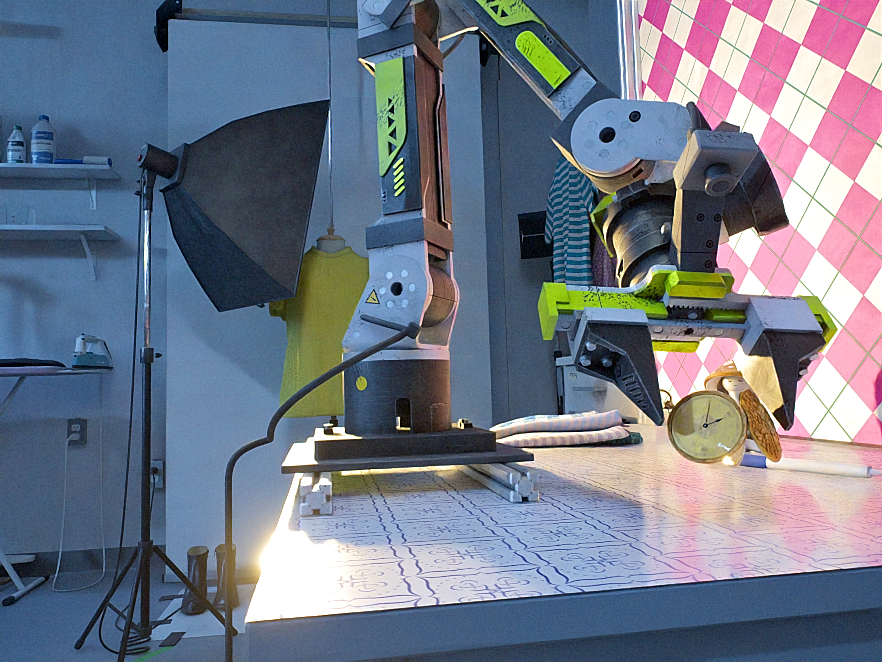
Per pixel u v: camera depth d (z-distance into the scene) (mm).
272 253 2091
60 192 3017
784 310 413
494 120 3354
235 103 2819
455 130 2953
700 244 413
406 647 239
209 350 2718
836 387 747
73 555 2897
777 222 456
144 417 1972
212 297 2391
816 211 774
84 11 3100
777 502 416
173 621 2246
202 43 2819
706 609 260
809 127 783
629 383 390
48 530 2893
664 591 258
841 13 732
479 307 2901
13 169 2875
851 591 272
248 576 2660
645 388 374
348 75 2902
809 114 782
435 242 561
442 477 570
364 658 236
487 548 322
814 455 648
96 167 2894
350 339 561
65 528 2904
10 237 2922
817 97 769
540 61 506
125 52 3112
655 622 256
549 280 3326
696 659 268
